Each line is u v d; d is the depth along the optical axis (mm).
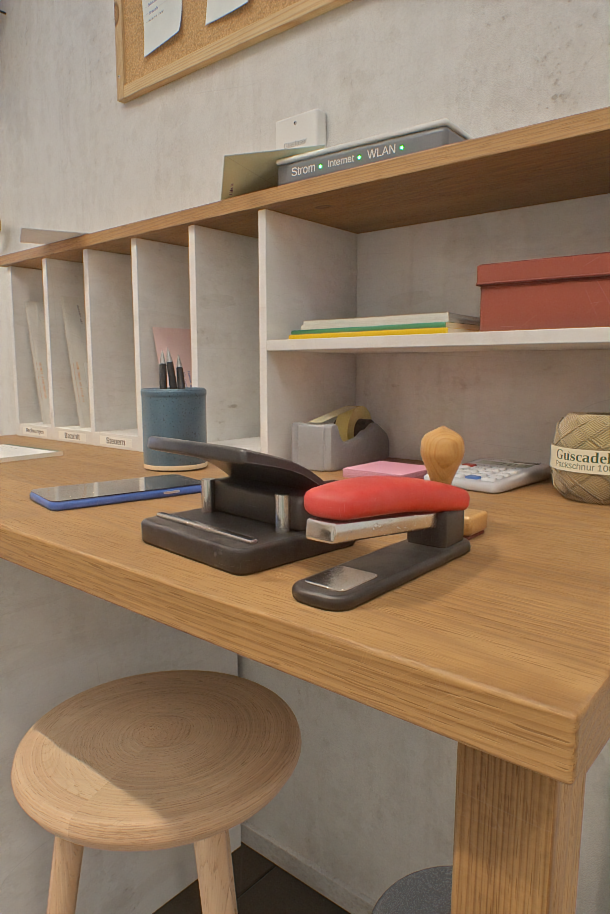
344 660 285
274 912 1036
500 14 740
